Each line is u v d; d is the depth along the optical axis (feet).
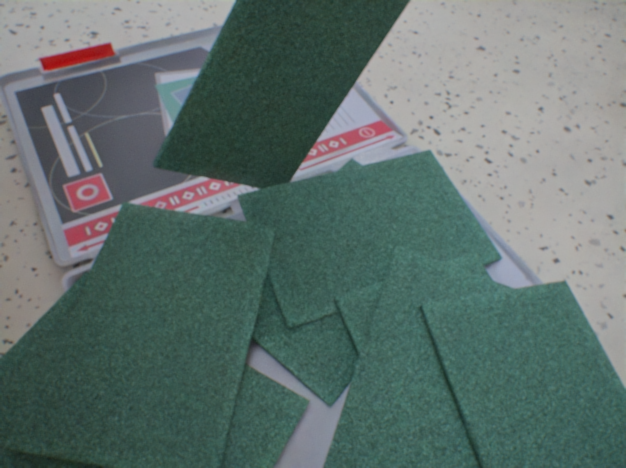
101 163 1.352
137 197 1.294
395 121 1.568
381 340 1.042
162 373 0.966
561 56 1.869
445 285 1.135
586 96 1.734
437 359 1.030
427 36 1.869
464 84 1.713
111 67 1.595
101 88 1.530
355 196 1.292
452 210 1.302
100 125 1.436
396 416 0.955
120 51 1.614
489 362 1.009
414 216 1.277
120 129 1.434
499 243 1.290
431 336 1.030
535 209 1.399
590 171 1.511
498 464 0.902
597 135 1.614
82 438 0.889
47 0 1.794
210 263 1.118
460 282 1.144
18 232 1.208
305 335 1.082
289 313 1.090
